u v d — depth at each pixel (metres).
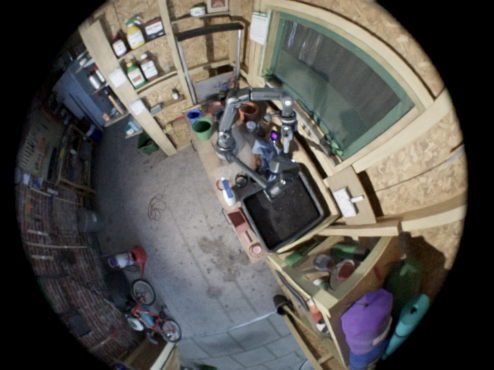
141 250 1.359
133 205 1.578
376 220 0.401
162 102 1.070
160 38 0.441
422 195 0.184
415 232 0.217
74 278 0.505
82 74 0.714
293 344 1.038
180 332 1.023
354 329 0.127
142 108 0.908
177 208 1.603
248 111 0.939
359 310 0.172
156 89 0.902
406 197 0.269
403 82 0.102
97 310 0.527
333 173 0.601
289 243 0.691
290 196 0.726
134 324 0.782
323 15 0.146
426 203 0.164
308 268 0.620
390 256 0.263
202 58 0.843
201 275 1.395
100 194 1.582
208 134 0.845
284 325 1.187
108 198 1.576
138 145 1.618
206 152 0.879
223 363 0.880
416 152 0.184
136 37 0.335
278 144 0.914
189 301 1.276
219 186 0.822
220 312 1.253
